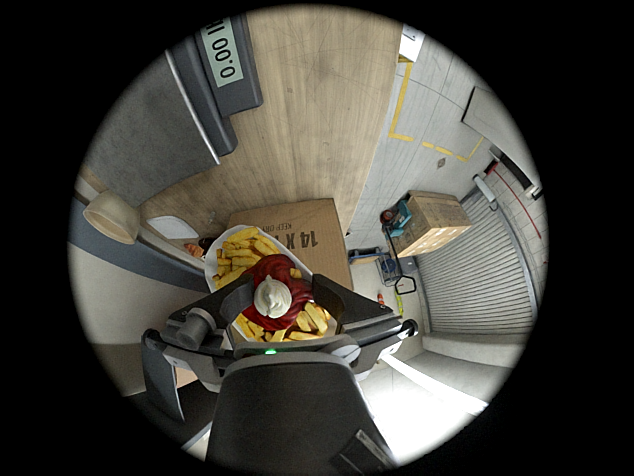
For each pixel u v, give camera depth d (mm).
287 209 291
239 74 55
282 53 54
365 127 148
